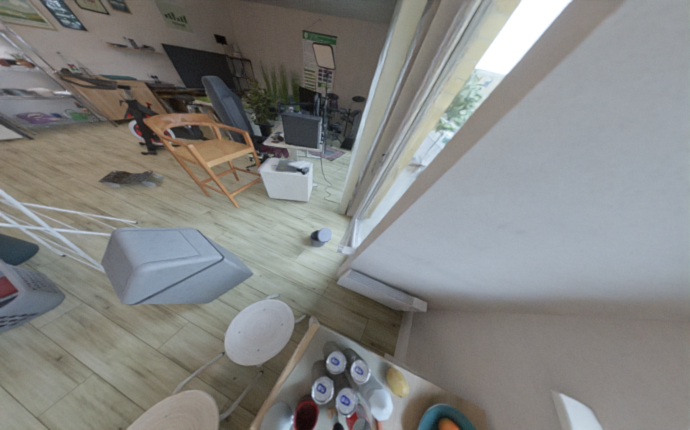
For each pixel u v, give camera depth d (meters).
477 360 0.642
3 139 2.055
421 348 0.930
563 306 0.470
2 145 1.971
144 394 0.807
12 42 1.986
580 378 0.412
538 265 0.381
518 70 0.201
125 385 0.817
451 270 0.559
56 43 2.210
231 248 1.462
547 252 0.341
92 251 1.254
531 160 0.228
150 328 0.987
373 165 1.193
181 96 2.116
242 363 0.673
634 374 0.356
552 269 0.374
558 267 0.362
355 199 1.734
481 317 0.731
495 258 0.421
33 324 0.920
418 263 0.614
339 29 2.977
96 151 2.184
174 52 2.984
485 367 0.605
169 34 2.945
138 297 0.634
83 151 2.139
